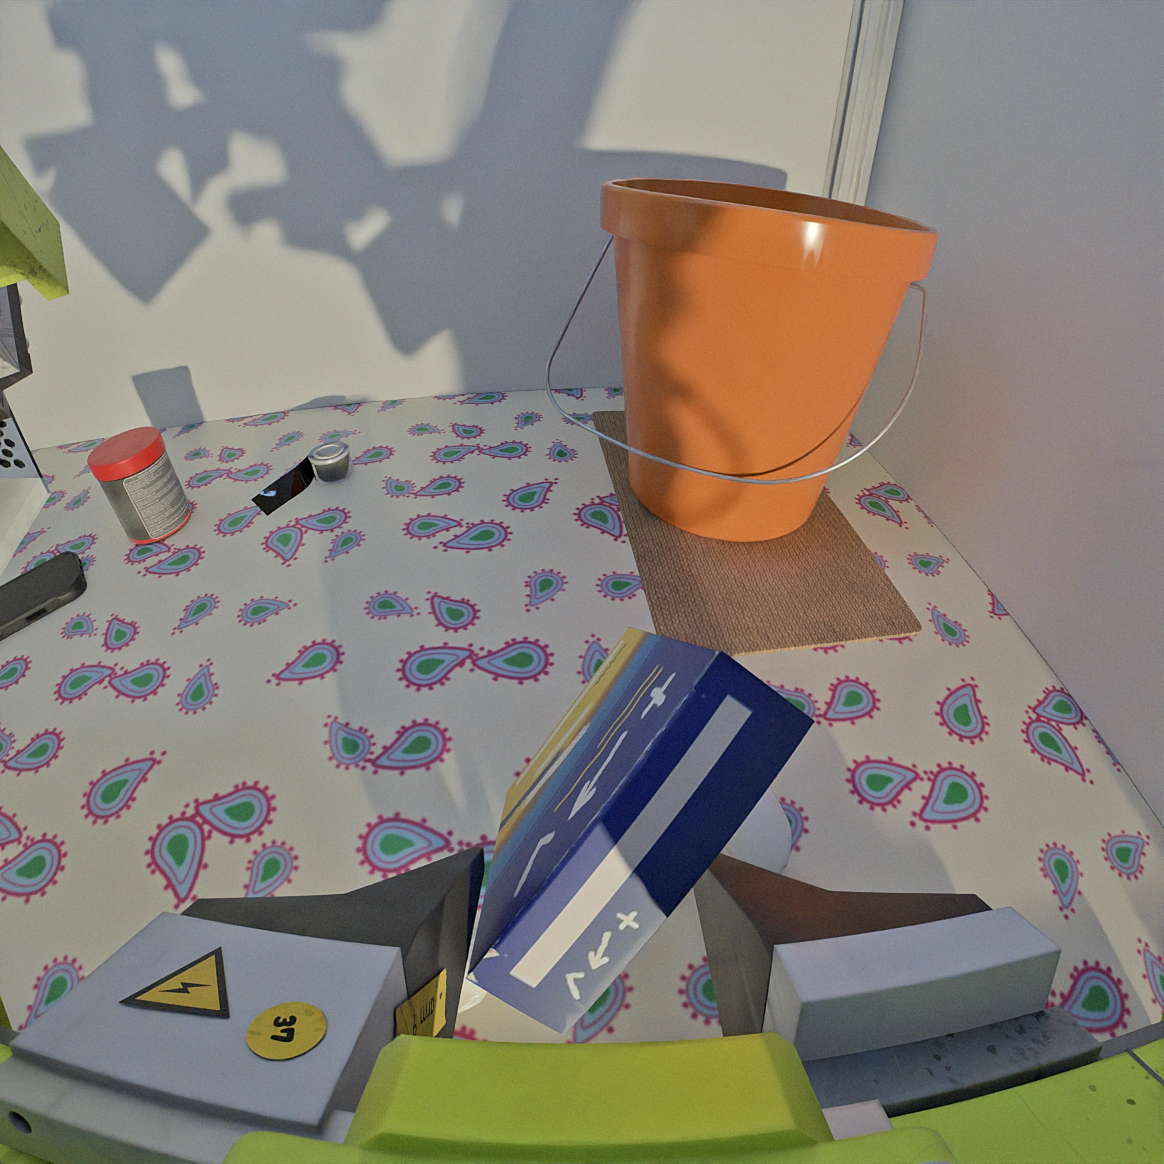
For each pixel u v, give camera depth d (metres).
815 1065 0.053
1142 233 0.266
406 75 0.458
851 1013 0.054
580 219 0.591
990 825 0.301
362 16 0.411
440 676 0.385
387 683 0.378
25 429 0.622
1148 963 0.225
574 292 0.651
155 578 0.448
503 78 0.475
